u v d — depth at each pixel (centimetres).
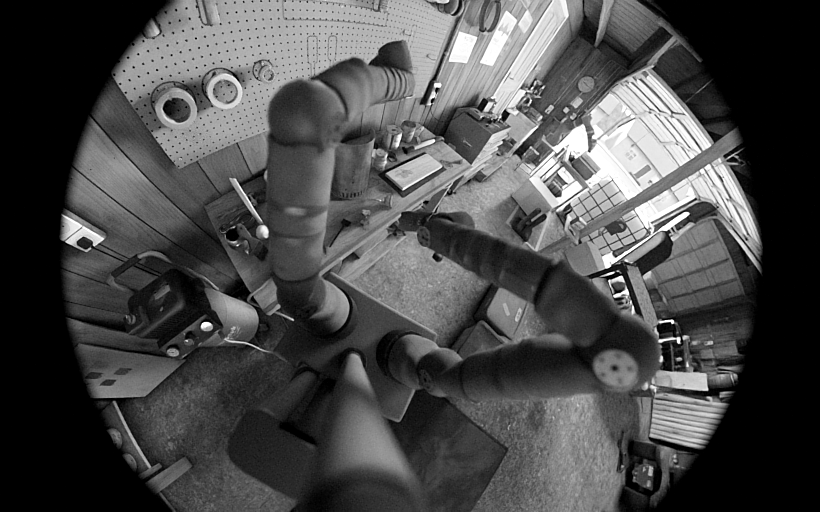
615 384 13.1
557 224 311.2
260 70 40.9
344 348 52.0
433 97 122.1
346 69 19.4
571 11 122.3
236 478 70.4
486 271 27.7
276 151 18.4
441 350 41.9
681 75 111.3
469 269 32.6
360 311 58.1
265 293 59.3
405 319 61.3
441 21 70.0
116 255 38.3
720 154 54.7
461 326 171.0
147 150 32.9
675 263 260.3
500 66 149.0
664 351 271.1
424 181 107.7
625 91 183.2
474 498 103.0
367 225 83.9
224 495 61.6
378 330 57.3
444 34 78.9
